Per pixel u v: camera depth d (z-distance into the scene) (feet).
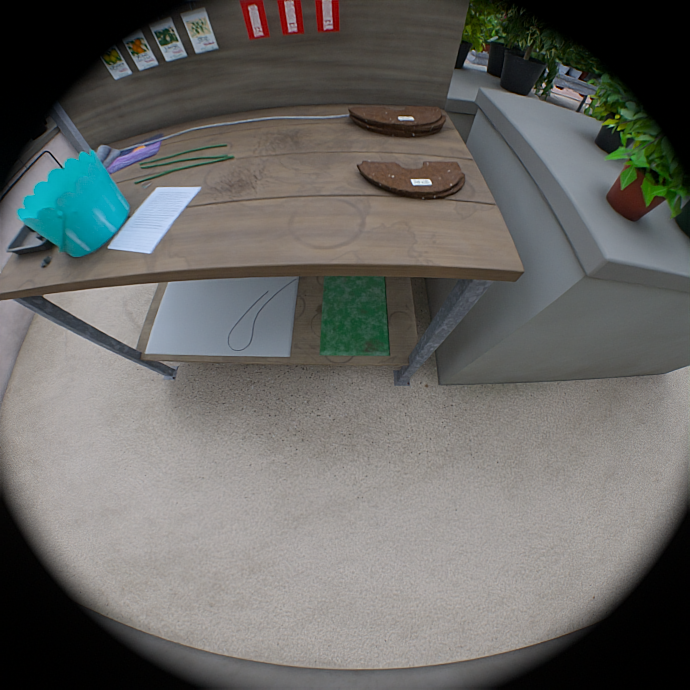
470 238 1.201
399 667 2.067
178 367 3.681
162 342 2.990
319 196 1.344
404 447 3.223
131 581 2.401
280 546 2.738
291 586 2.535
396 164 1.379
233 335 3.015
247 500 2.960
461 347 2.806
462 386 3.531
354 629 2.307
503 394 3.467
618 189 1.012
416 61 1.533
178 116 1.857
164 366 3.411
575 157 1.308
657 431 3.070
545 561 2.511
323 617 2.374
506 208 1.808
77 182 0.931
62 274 1.189
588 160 1.312
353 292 3.231
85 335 2.092
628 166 0.902
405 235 1.204
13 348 3.665
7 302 3.491
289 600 2.459
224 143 1.658
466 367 2.710
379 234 1.206
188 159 1.573
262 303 3.187
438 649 2.147
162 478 3.026
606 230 1.005
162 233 1.259
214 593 2.448
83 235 1.125
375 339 2.973
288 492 3.011
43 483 2.827
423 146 1.572
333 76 1.678
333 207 1.290
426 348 2.304
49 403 3.389
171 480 3.022
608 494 2.777
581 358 2.445
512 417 3.330
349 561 2.669
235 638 2.208
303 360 2.888
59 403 3.398
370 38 1.391
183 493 2.961
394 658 2.125
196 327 3.067
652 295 1.208
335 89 1.783
